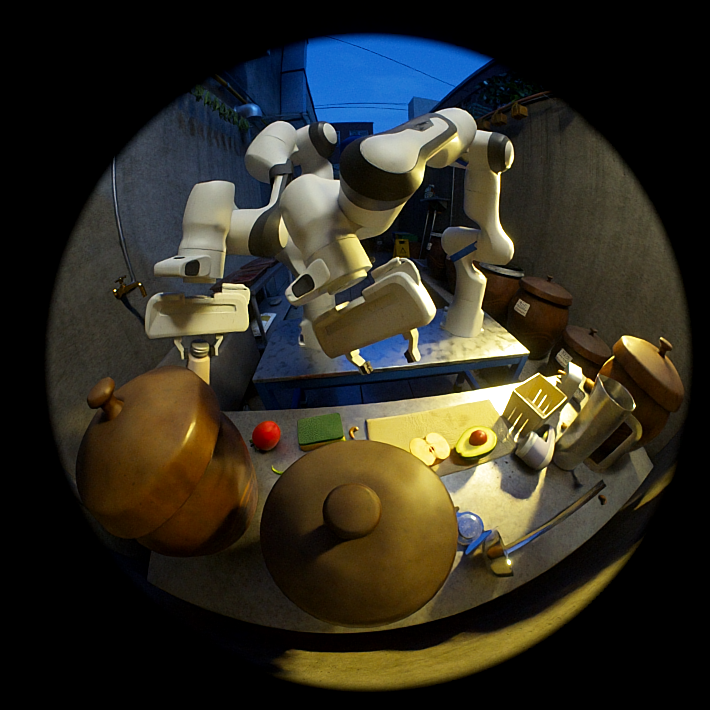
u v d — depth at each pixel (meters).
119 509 0.077
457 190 2.278
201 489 0.163
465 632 0.150
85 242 0.271
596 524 0.204
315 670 0.083
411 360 0.299
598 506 0.231
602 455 0.319
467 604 0.176
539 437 0.343
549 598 0.134
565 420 0.426
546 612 0.100
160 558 0.179
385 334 0.291
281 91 1.705
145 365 0.711
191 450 0.152
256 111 1.026
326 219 0.246
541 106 0.562
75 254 0.237
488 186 0.419
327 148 0.411
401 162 0.169
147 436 0.128
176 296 0.253
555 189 0.926
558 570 0.225
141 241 0.598
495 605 0.217
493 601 0.243
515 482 0.330
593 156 0.475
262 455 0.401
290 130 0.327
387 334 0.289
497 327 0.838
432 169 2.775
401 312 0.264
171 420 0.152
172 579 0.157
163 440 0.135
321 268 0.258
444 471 0.371
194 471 0.147
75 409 0.291
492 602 0.240
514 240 1.572
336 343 0.347
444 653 0.105
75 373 0.308
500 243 0.536
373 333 0.300
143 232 0.595
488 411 0.477
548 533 0.233
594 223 0.731
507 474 0.347
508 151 0.276
